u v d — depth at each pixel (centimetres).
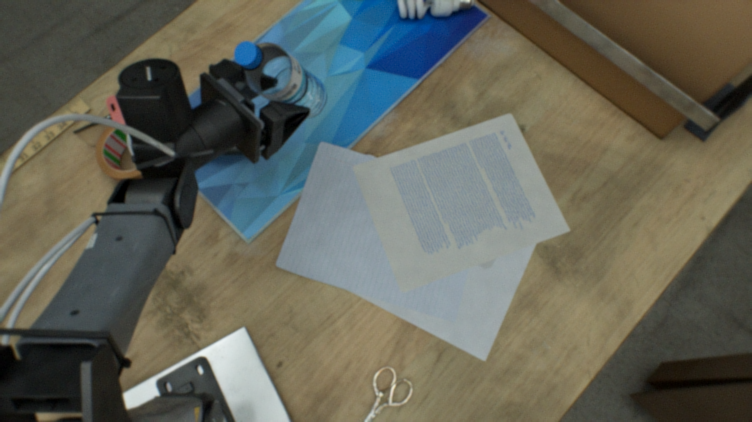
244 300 82.7
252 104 64.3
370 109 92.2
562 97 93.3
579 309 82.2
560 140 90.8
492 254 84.6
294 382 79.0
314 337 81.0
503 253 84.7
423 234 85.6
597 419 161.4
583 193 87.9
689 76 77.8
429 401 78.2
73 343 40.7
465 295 82.8
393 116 92.3
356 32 97.0
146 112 54.2
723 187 88.2
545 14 89.3
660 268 84.1
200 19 98.4
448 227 85.9
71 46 201.6
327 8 98.5
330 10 98.4
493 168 89.2
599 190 88.1
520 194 87.8
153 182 55.3
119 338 42.3
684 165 89.4
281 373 79.4
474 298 82.7
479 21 97.6
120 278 45.1
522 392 78.5
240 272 84.1
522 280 83.6
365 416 77.6
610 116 92.2
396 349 80.4
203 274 84.0
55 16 205.7
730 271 175.0
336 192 87.9
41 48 201.4
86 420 36.5
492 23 98.0
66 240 47.7
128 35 203.0
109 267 46.2
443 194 87.6
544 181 88.5
